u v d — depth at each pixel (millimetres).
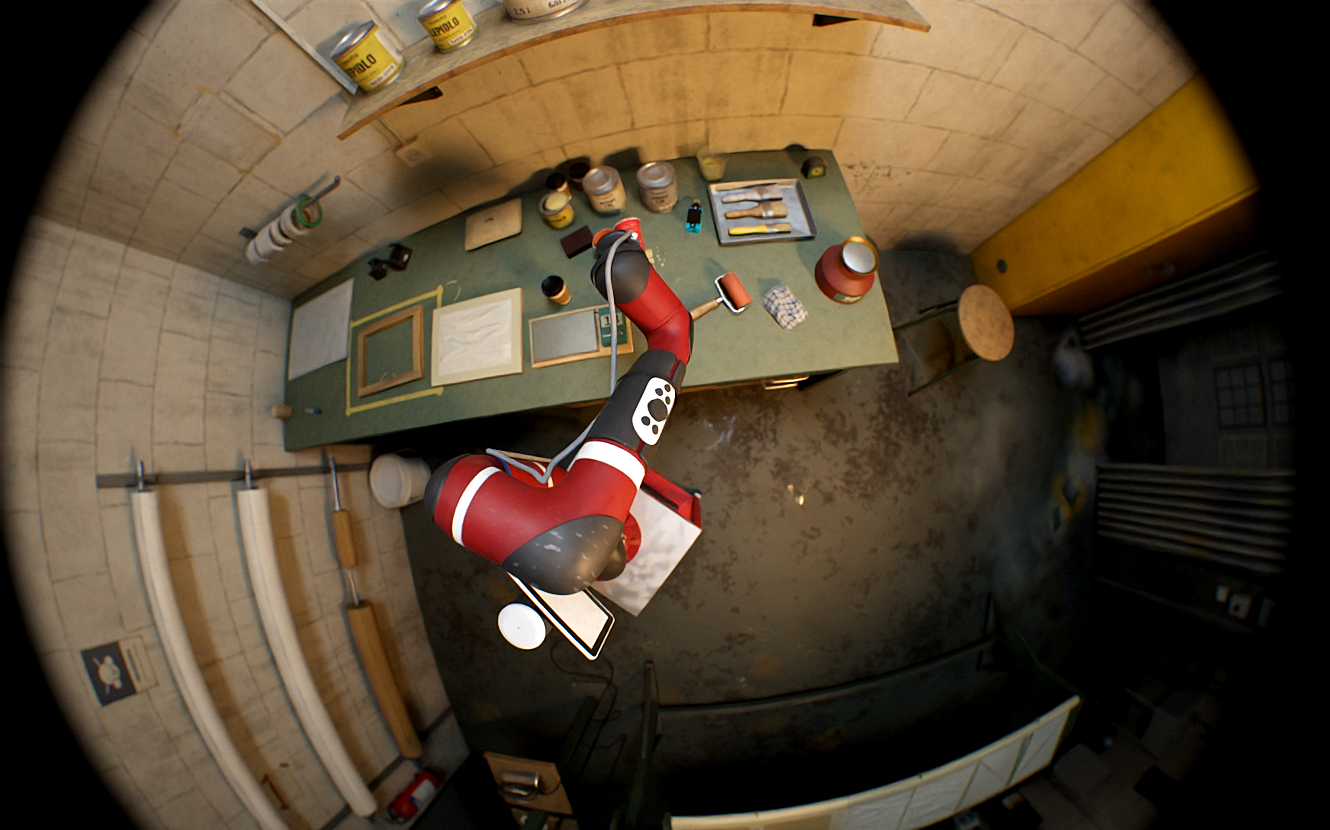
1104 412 1417
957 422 1624
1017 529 1524
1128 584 995
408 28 384
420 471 1903
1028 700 1378
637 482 441
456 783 1629
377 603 1641
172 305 627
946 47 441
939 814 667
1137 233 491
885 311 920
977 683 1485
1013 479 1547
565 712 1831
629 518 1084
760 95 749
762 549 1742
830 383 1733
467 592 1938
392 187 872
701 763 1708
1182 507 645
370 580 1639
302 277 1139
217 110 281
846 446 1710
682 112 820
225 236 677
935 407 1647
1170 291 635
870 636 1633
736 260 982
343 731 1072
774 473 1752
